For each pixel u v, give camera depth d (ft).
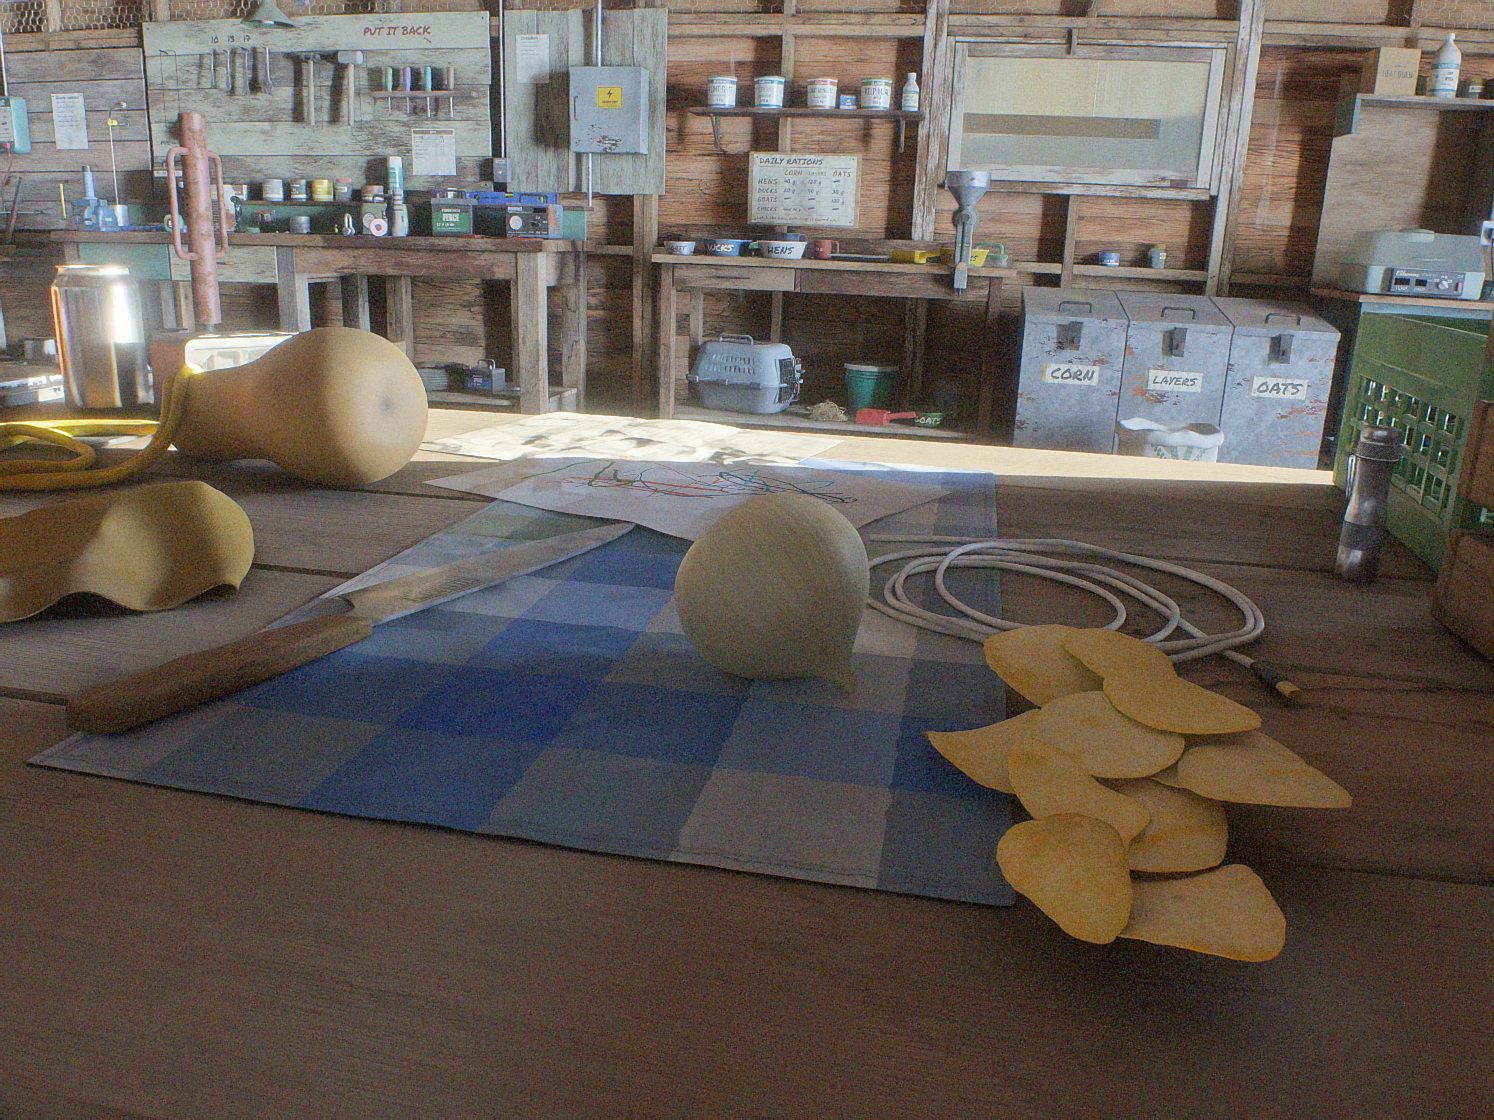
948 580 1.778
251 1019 0.748
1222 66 13.712
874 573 1.801
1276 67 13.845
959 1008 0.790
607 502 2.194
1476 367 1.825
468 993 0.787
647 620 1.551
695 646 1.301
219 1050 0.717
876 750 1.181
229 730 1.168
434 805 1.031
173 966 0.797
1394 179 13.623
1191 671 1.445
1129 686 1.127
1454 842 1.031
